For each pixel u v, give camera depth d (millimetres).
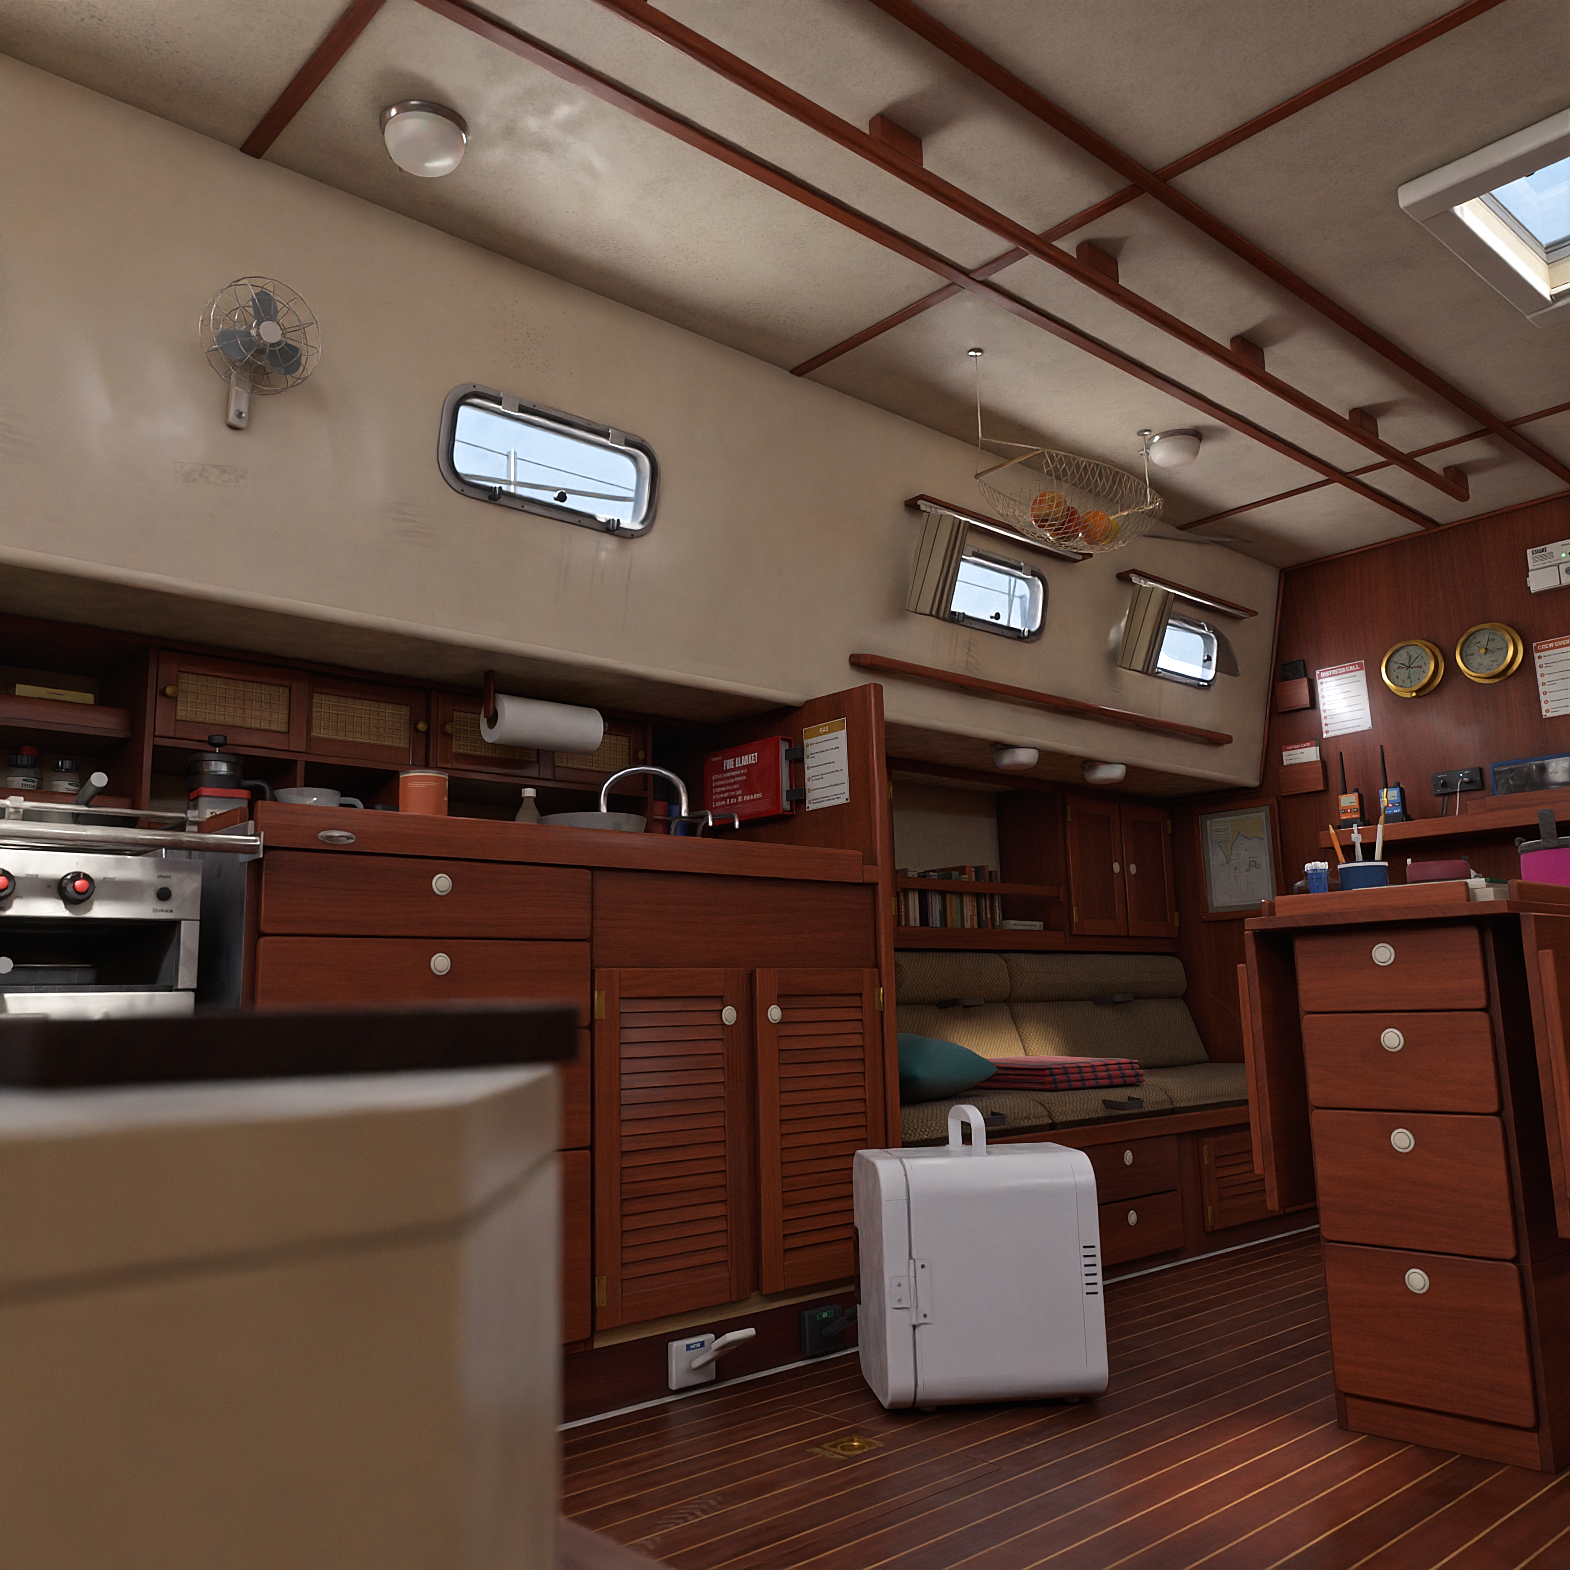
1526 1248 1781
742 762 2972
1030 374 2869
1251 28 1862
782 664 2855
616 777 2808
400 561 2270
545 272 2425
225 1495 210
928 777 3915
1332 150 2136
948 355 2775
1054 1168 2116
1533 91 2008
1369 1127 1932
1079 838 4075
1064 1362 2053
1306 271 2490
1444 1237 1842
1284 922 2012
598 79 1921
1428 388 2985
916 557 3036
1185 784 4167
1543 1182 1844
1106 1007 4006
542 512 2441
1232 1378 2209
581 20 1814
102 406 1953
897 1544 1563
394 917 1971
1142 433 3172
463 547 2347
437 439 2304
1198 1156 3331
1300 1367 2263
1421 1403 1844
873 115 2023
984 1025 3582
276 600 2132
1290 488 3551
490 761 2702
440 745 2631
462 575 2348
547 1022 379
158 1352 206
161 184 1990
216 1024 319
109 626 2231
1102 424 3127
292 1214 223
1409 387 2978
